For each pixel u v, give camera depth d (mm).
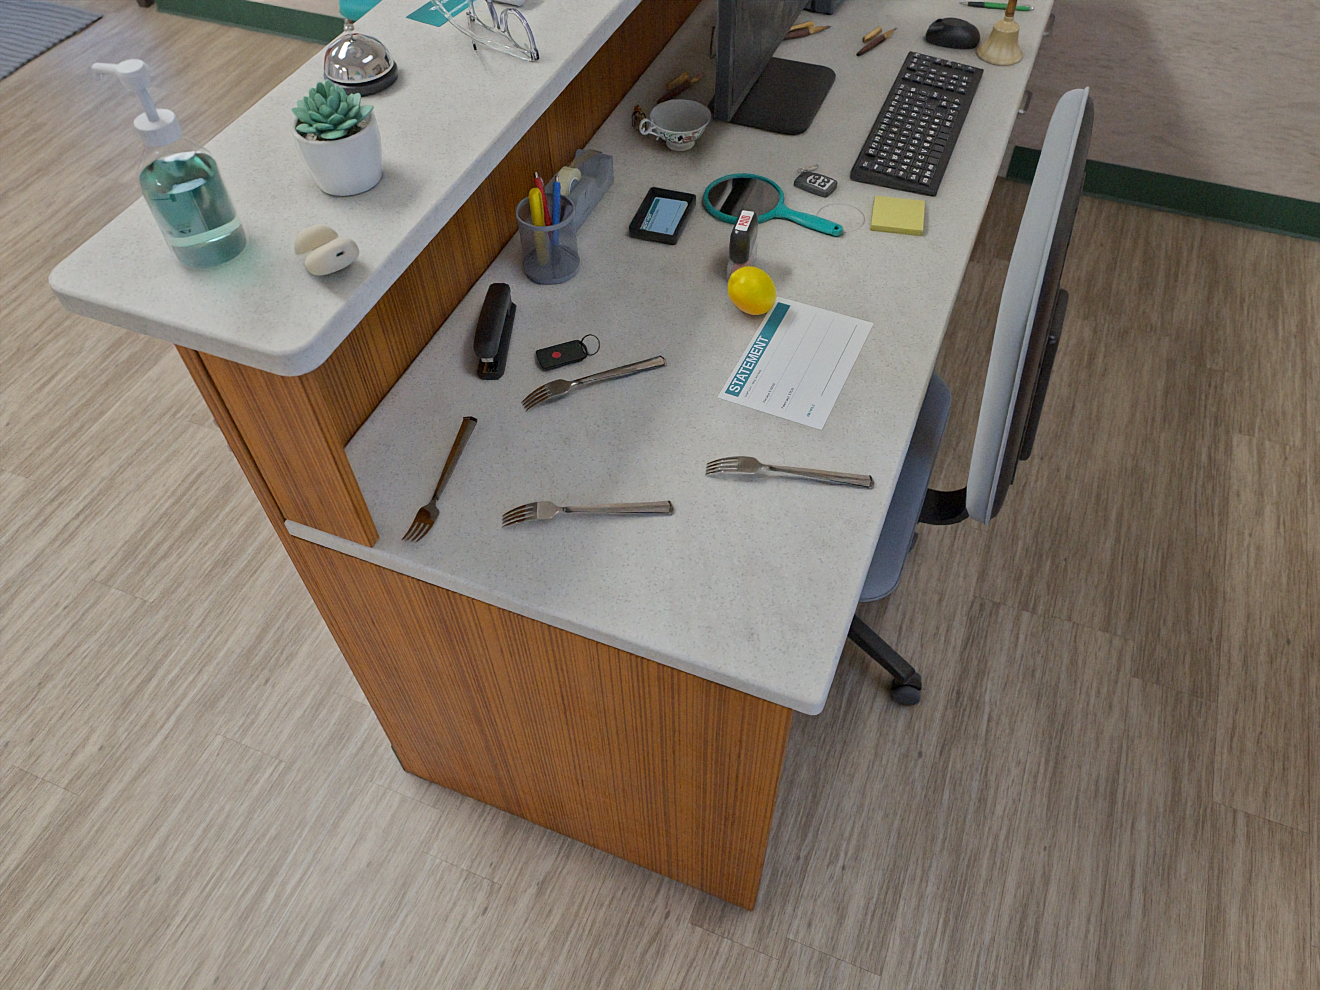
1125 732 1745
